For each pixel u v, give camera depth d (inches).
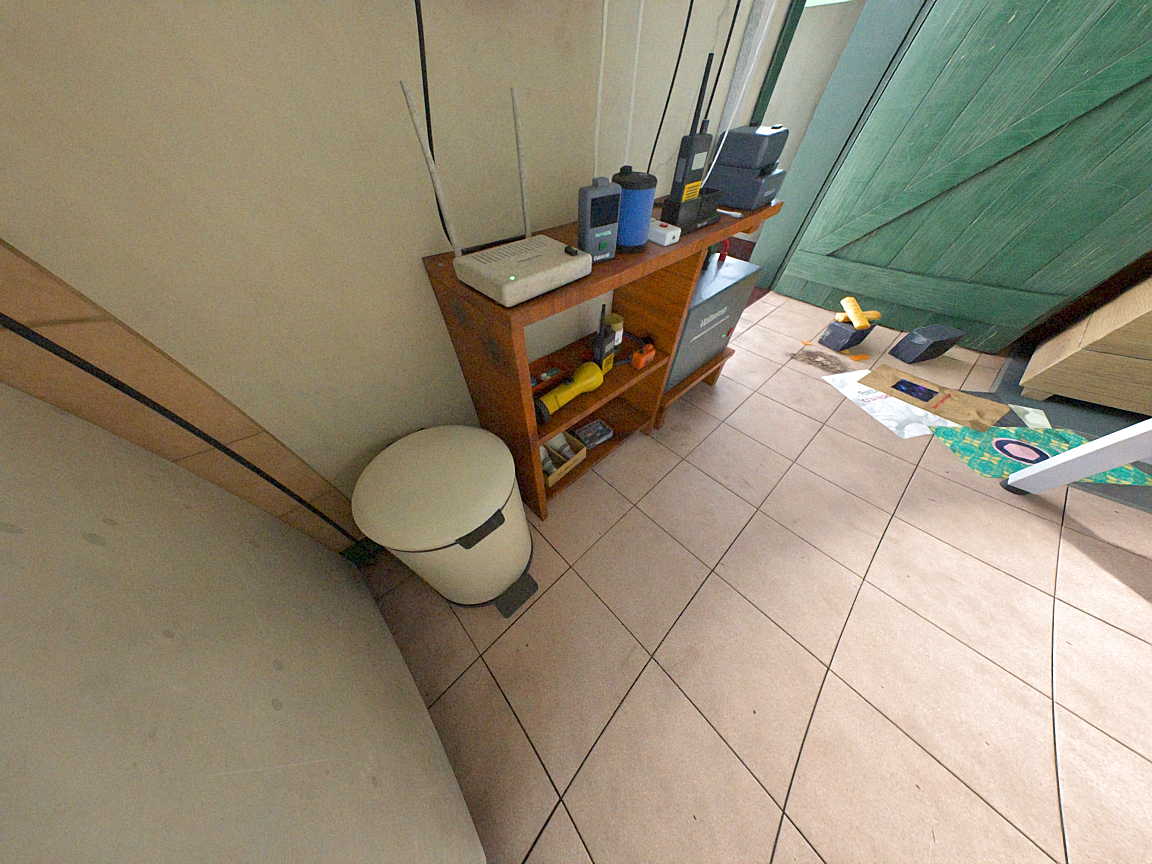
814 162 60.77
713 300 33.83
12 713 7.75
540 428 25.40
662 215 24.61
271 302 16.81
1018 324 53.91
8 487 10.72
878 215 57.37
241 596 14.22
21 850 6.96
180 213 14.17
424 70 14.63
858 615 29.76
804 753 23.90
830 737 24.55
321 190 15.96
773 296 72.51
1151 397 45.31
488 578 24.41
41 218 12.96
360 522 18.28
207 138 13.75
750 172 27.41
